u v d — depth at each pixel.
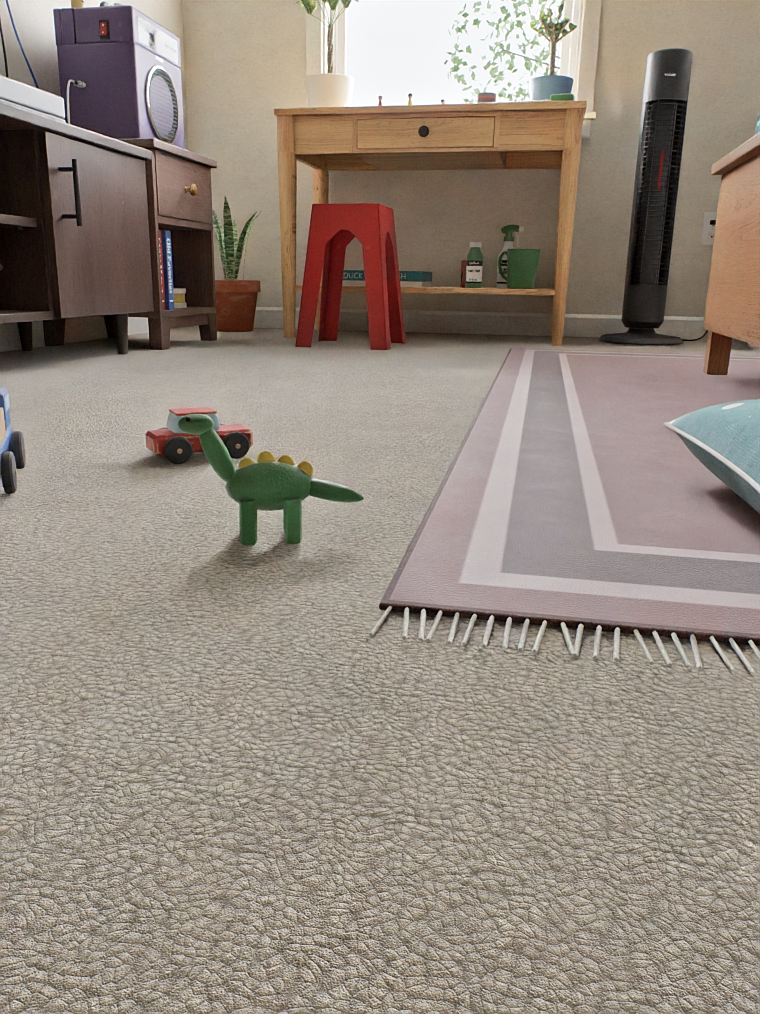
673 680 0.442
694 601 0.536
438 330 3.244
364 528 0.701
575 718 0.402
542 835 0.317
